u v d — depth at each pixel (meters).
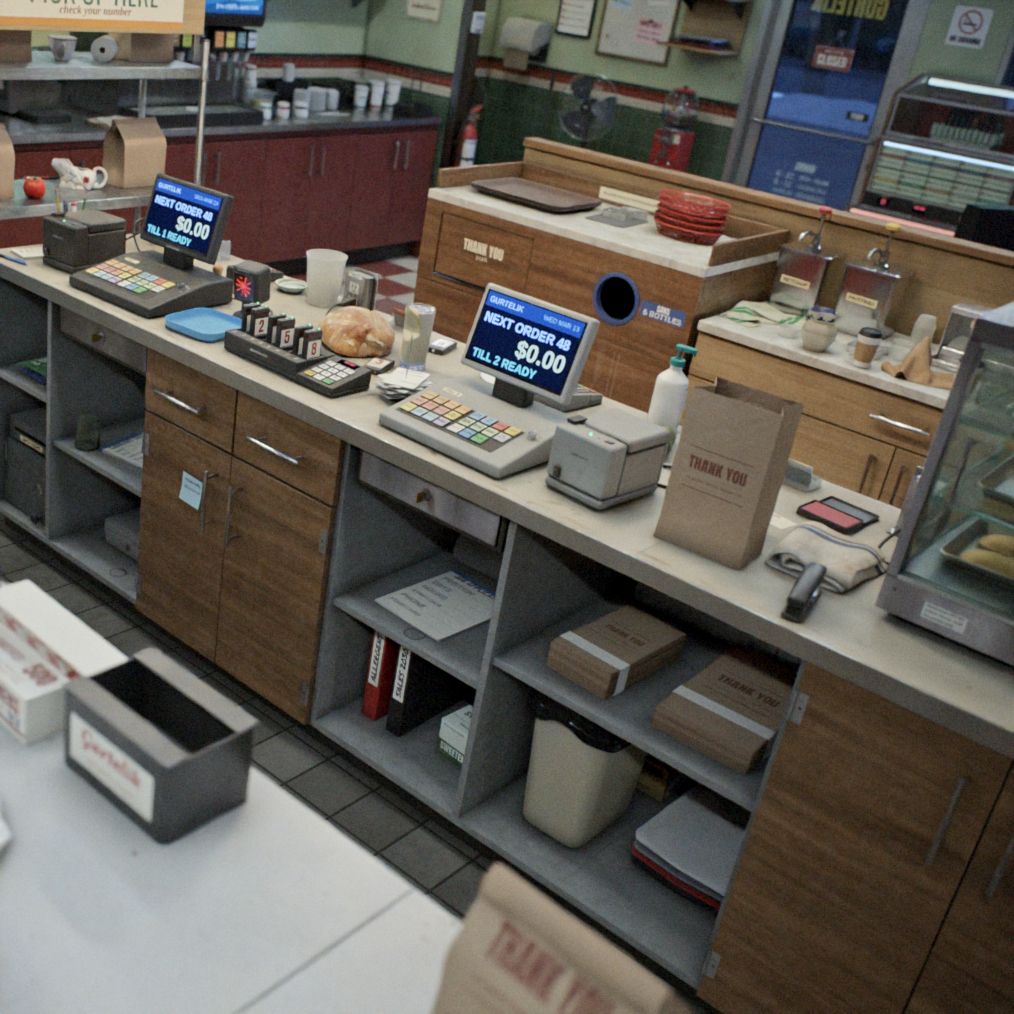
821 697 2.041
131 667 1.485
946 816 1.895
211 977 1.194
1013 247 4.690
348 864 1.358
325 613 2.901
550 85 8.276
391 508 2.916
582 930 1.012
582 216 4.274
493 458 2.477
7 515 3.851
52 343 3.445
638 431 2.402
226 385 2.919
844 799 2.056
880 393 3.493
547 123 8.540
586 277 4.055
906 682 1.926
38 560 3.813
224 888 1.304
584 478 2.377
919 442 3.450
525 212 4.227
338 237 7.197
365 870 1.352
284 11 7.206
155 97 6.193
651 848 2.623
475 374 3.043
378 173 7.237
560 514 2.351
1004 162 6.217
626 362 4.028
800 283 3.913
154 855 1.337
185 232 3.314
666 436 2.423
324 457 2.742
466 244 4.369
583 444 2.362
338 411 2.712
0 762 1.449
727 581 2.173
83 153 5.709
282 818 1.415
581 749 2.579
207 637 3.223
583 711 2.443
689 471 2.226
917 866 1.995
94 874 1.301
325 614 2.902
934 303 3.847
